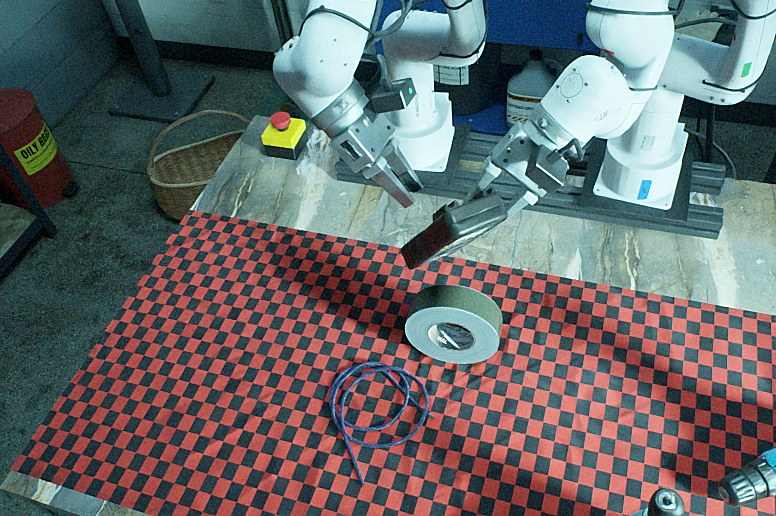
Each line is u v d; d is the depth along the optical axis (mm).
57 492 1015
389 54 1172
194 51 3357
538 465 969
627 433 986
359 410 1052
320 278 1228
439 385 1066
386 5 2254
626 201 1212
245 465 1013
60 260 2616
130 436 1062
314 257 1262
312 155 1448
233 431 1050
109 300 2464
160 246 2612
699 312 1105
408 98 850
